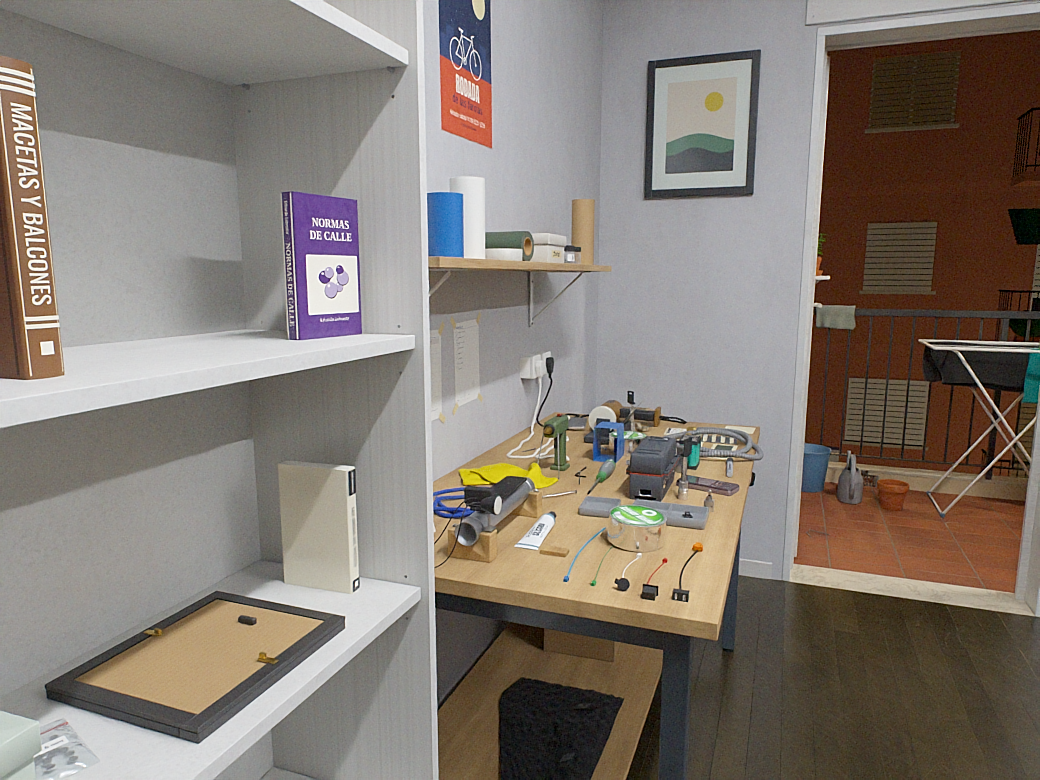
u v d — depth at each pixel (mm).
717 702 2086
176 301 933
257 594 989
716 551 1248
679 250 2869
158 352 738
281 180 994
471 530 1247
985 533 3457
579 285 2744
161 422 921
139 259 876
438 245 1311
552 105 2326
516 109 2035
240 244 1034
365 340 876
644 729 1962
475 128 1784
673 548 1262
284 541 1013
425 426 973
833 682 2190
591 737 1587
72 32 779
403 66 904
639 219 2907
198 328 970
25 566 765
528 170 2154
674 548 1262
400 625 1038
